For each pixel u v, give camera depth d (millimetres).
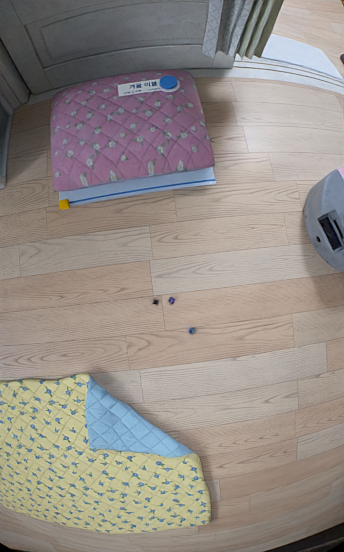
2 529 898
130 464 926
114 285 965
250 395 950
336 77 1004
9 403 930
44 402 929
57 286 965
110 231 973
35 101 995
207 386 952
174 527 902
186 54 901
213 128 990
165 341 958
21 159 985
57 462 924
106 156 809
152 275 967
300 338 958
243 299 964
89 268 968
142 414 947
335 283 967
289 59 1002
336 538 796
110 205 977
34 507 909
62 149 808
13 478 918
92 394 895
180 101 807
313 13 1048
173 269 968
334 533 851
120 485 922
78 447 927
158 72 818
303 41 1026
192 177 949
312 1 1055
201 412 948
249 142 988
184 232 973
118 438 908
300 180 982
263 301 964
